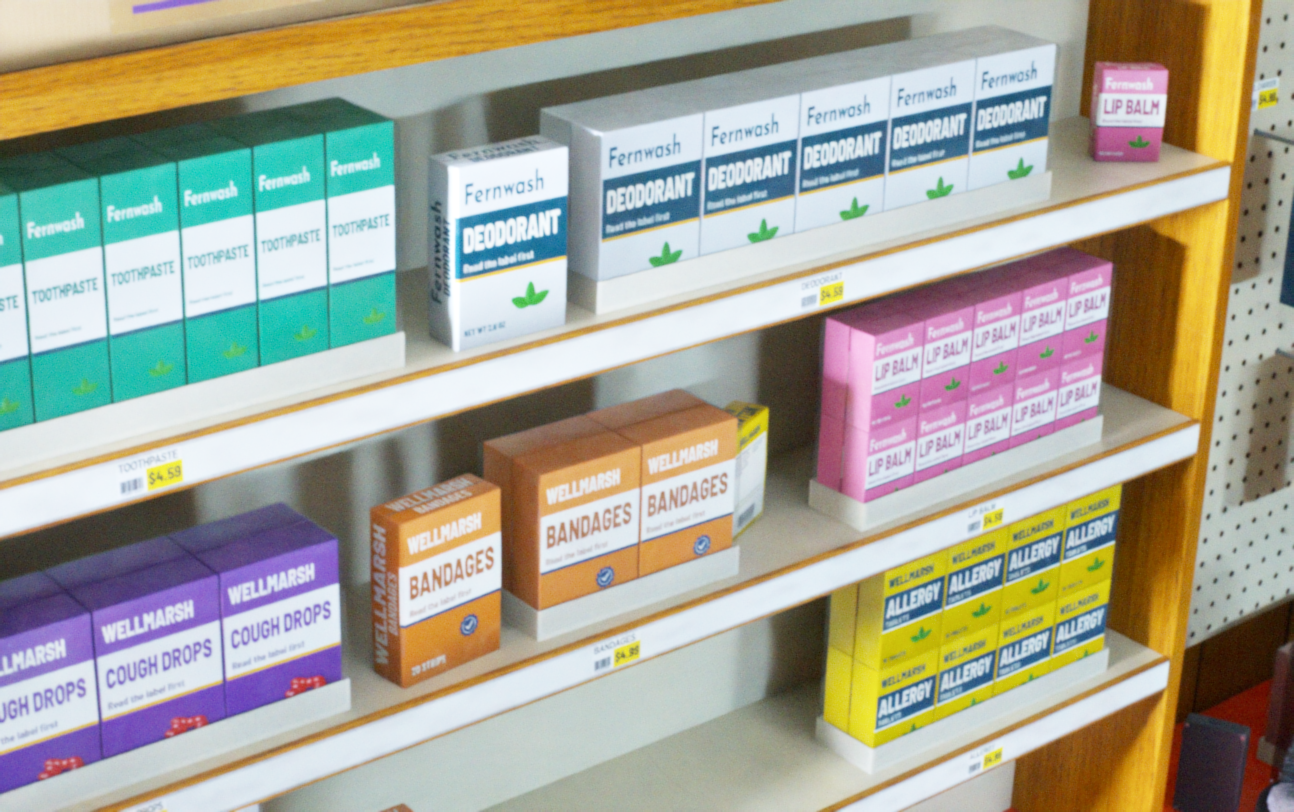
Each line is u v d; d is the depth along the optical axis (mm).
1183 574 2028
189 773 1431
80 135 1418
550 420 1731
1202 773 2233
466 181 1436
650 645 1635
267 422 1373
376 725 1499
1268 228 2212
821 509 1792
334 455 1616
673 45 1693
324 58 1321
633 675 1870
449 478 1687
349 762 1494
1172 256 1957
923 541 1787
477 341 1480
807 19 1768
